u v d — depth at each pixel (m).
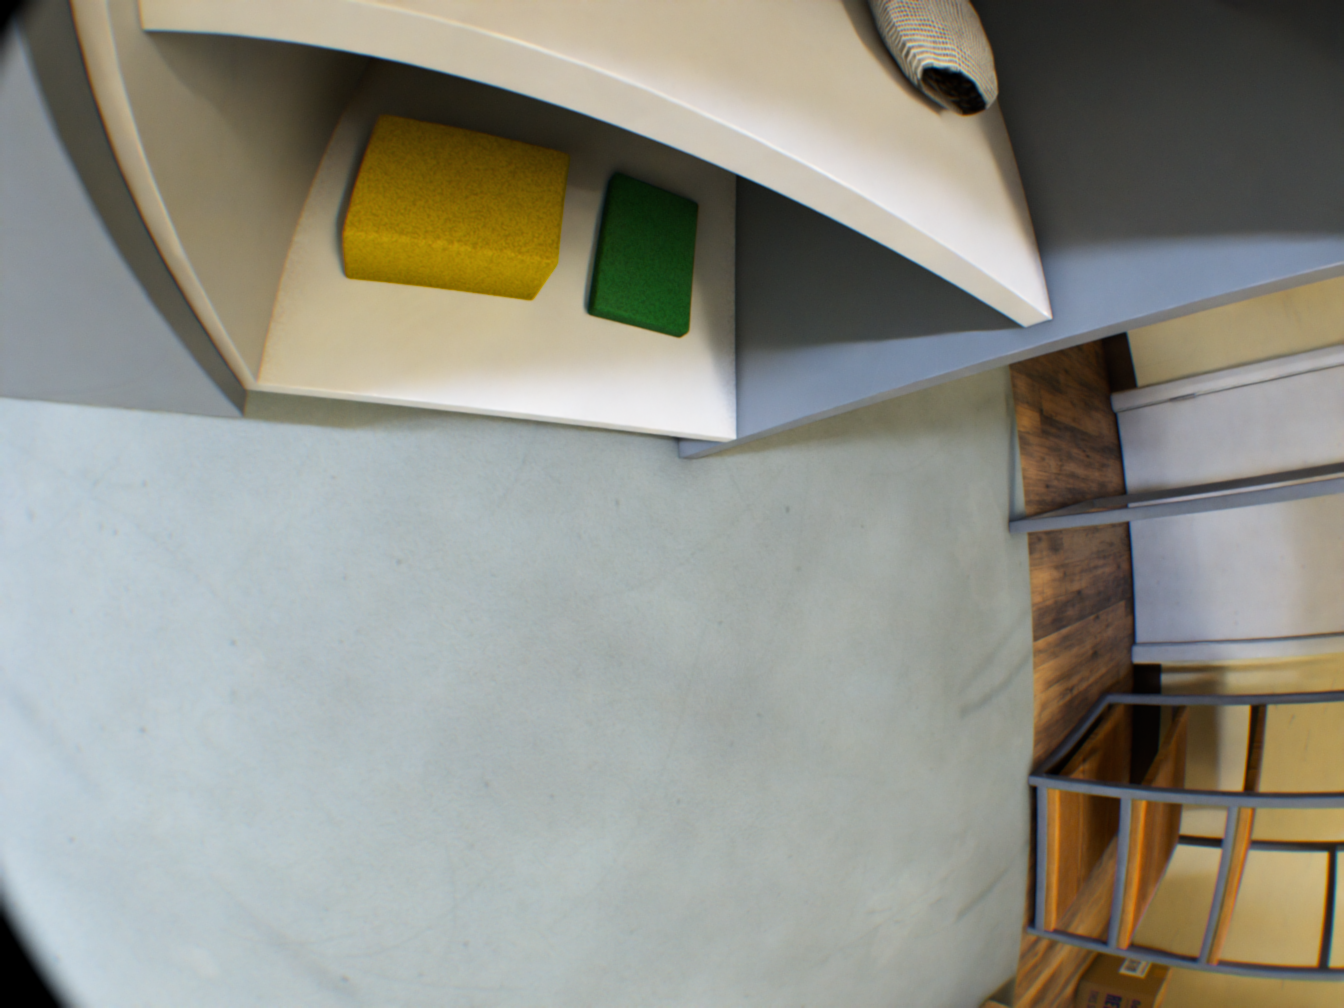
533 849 0.392
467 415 0.428
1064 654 1.178
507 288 0.349
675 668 0.534
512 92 0.371
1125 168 0.248
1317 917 0.882
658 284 0.440
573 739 0.447
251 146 0.134
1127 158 0.247
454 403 0.331
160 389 0.160
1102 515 0.904
